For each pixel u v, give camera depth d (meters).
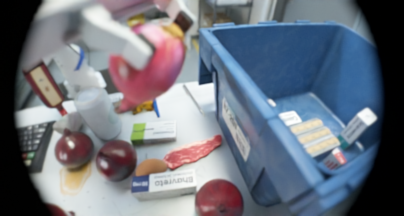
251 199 0.281
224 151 0.351
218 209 0.212
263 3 1.829
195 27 2.757
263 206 0.271
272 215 0.260
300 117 0.416
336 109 0.412
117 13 0.129
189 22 0.153
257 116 0.155
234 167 0.325
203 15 2.525
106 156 0.260
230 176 0.312
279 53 0.363
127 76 0.126
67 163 0.276
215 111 0.394
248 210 0.268
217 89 0.319
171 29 0.134
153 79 0.130
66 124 0.340
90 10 0.088
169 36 0.131
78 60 0.626
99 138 0.350
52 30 0.075
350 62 0.359
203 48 0.289
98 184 0.294
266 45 0.341
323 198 0.094
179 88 0.503
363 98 0.336
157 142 0.362
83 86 0.686
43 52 0.079
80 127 0.377
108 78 0.836
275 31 0.326
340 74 0.390
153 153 0.346
